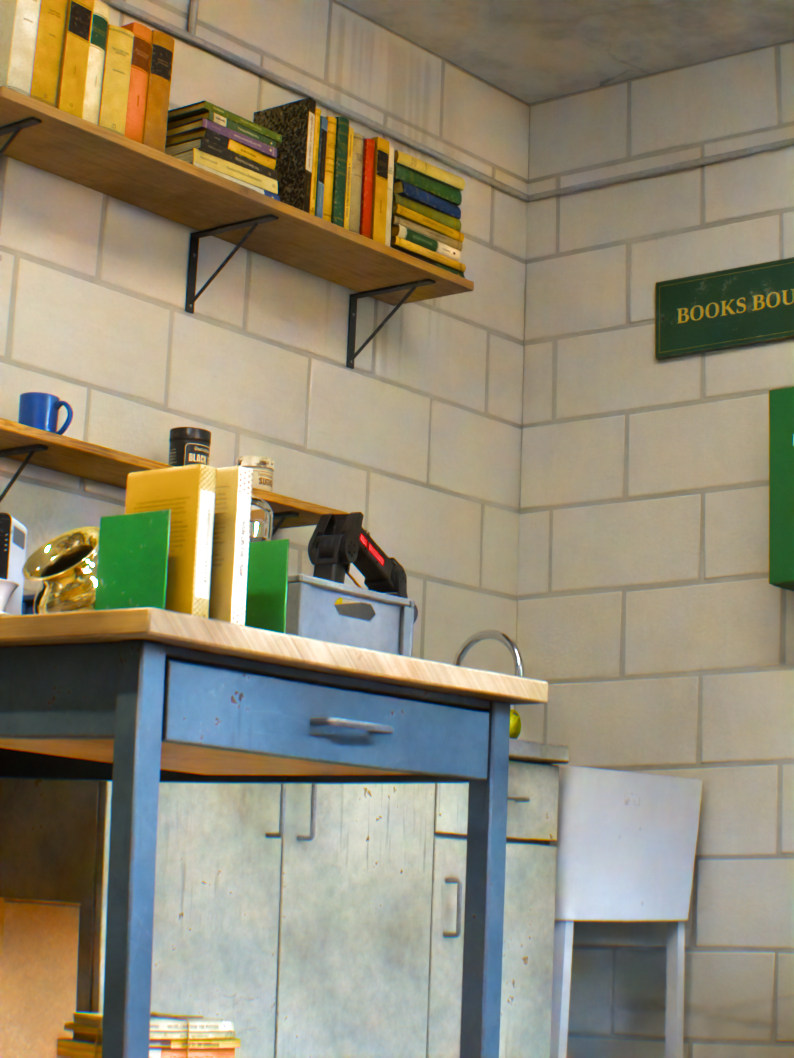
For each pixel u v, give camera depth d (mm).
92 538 2679
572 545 5287
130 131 4148
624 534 5200
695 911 4787
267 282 4783
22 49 3937
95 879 3322
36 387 4172
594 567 5229
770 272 5110
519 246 5606
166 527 2441
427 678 2600
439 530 5143
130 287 4430
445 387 5254
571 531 5301
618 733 5054
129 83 4169
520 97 5708
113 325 4374
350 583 4845
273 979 3580
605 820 4473
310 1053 3619
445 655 5084
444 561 5139
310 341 4870
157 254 4511
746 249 5194
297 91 4949
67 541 2701
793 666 4810
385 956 3829
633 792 4569
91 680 2325
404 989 3855
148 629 2237
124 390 4370
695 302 5224
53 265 4264
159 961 3373
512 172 5639
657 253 5358
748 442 5048
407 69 5336
